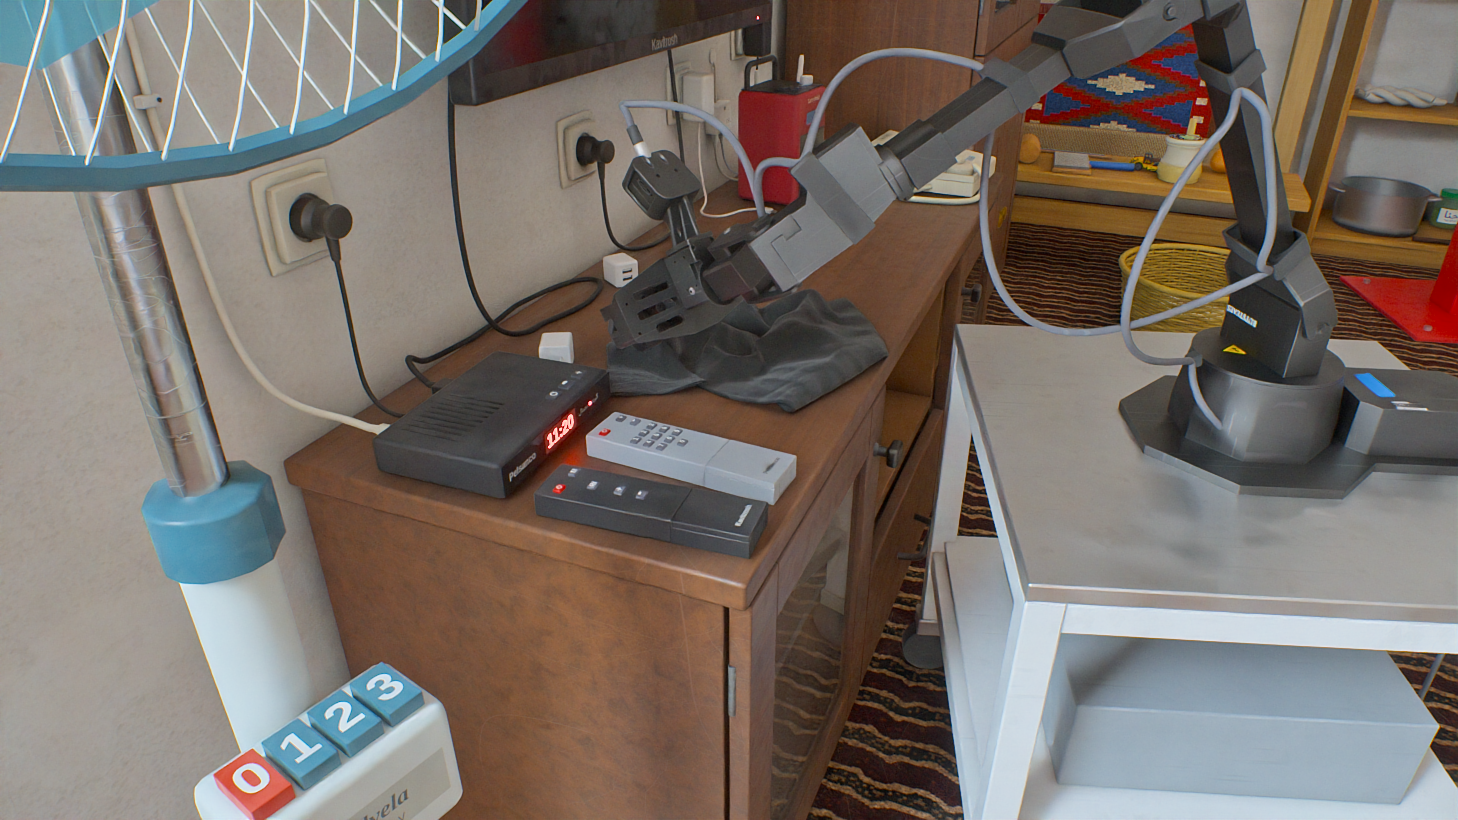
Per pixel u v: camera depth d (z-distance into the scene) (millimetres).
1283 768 815
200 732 783
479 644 801
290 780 427
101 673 687
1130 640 875
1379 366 973
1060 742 847
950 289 1336
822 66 1701
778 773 1039
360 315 872
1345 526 721
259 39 714
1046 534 715
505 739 850
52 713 655
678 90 1359
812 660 1168
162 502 399
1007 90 641
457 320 1008
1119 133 2977
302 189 764
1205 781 831
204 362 723
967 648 1011
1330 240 2786
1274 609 652
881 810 1087
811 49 1695
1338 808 824
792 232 671
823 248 673
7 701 623
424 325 959
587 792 836
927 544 1269
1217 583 662
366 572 820
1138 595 657
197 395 388
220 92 692
